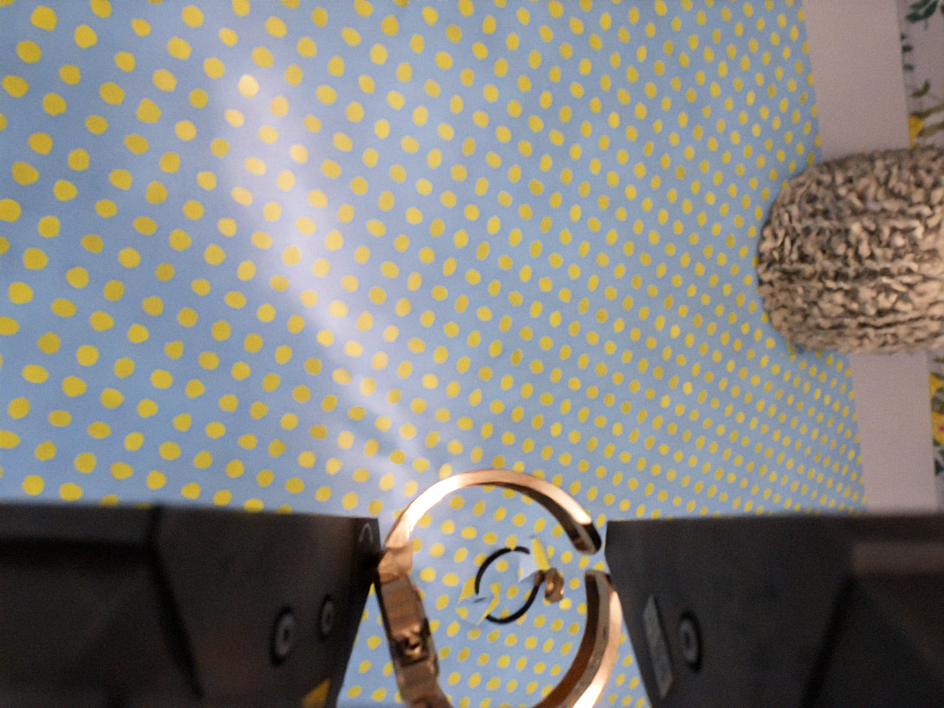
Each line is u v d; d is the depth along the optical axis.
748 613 0.057
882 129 0.501
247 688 0.060
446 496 0.366
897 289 0.371
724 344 0.453
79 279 0.265
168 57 0.266
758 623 0.055
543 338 0.379
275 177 0.295
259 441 0.311
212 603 0.053
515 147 0.350
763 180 0.445
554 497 0.132
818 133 0.464
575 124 0.365
